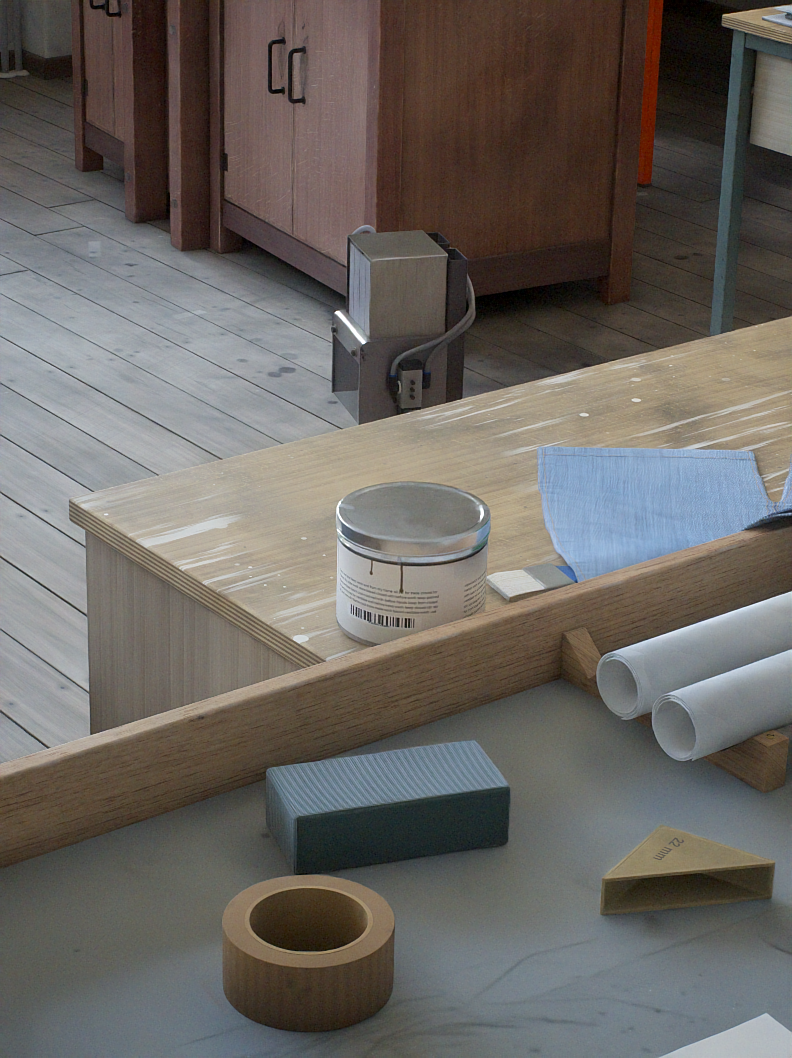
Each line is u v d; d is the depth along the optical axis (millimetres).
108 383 5233
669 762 1941
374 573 2080
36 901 1739
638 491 2421
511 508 2384
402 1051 1591
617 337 5572
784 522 2191
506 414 2607
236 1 5759
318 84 5500
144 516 2345
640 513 2373
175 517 2345
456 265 3855
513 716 2003
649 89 6554
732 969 1684
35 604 4266
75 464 4830
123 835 1822
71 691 3979
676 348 2805
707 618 2155
